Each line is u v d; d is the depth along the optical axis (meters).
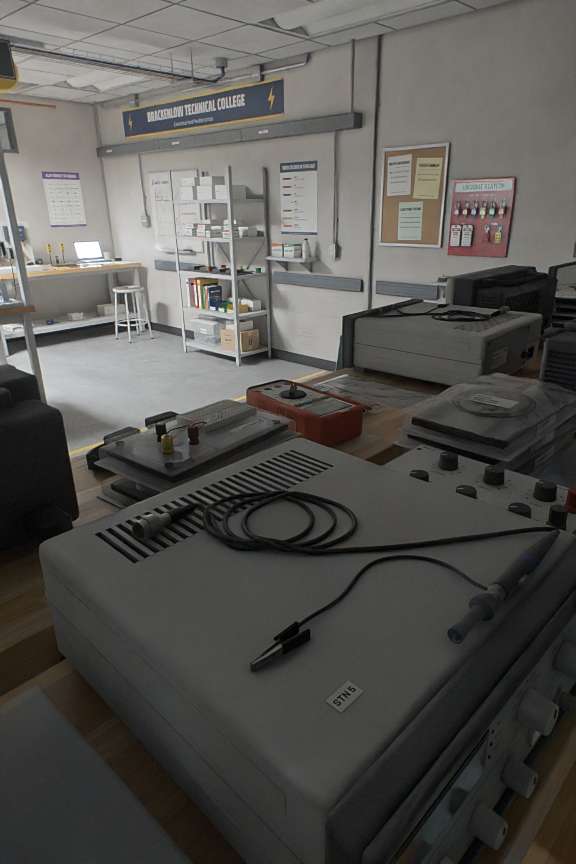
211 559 0.357
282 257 5.344
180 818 0.318
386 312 1.138
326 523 0.395
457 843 0.268
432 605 0.314
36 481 0.542
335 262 5.147
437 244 4.414
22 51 3.840
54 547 0.373
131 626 0.305
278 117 5.136
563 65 3.548
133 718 0.334
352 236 4.944
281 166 5.265
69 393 5.009
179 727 0.292
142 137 6.532
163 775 0.341
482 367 0.944
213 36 4.236
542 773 0.339
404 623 0.301
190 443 0.631
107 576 0.343
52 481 0.554
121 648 0.316
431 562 0.351
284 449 0.514
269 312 5.876
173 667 0.279
